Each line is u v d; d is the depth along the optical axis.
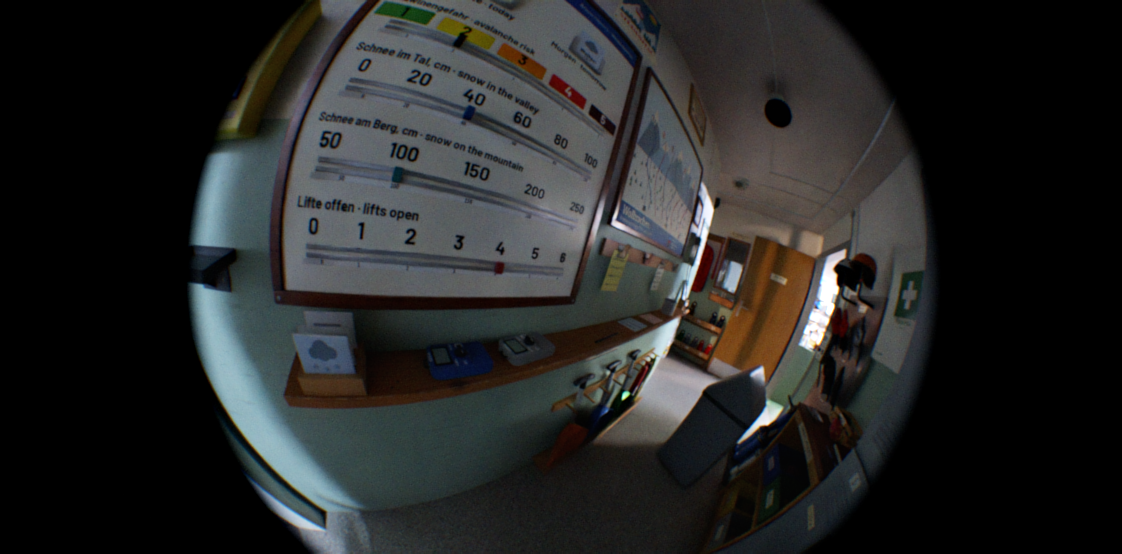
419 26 0.116
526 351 0.424
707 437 0.793
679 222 1.003
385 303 0.258
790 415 0.629
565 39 0.276
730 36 0.327
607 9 0.291
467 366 0.320
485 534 0.393
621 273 0.724
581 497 0.707
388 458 0.311
